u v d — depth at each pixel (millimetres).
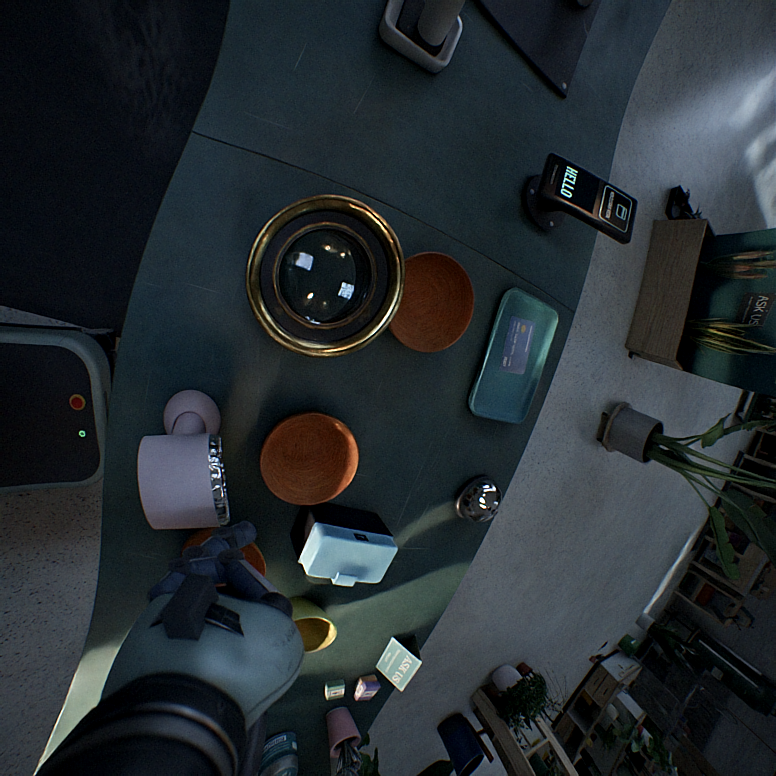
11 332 706
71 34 779
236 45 303
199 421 373
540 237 550
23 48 759
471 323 537
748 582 4738
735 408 4063
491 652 2642
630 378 2294
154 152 902
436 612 697
